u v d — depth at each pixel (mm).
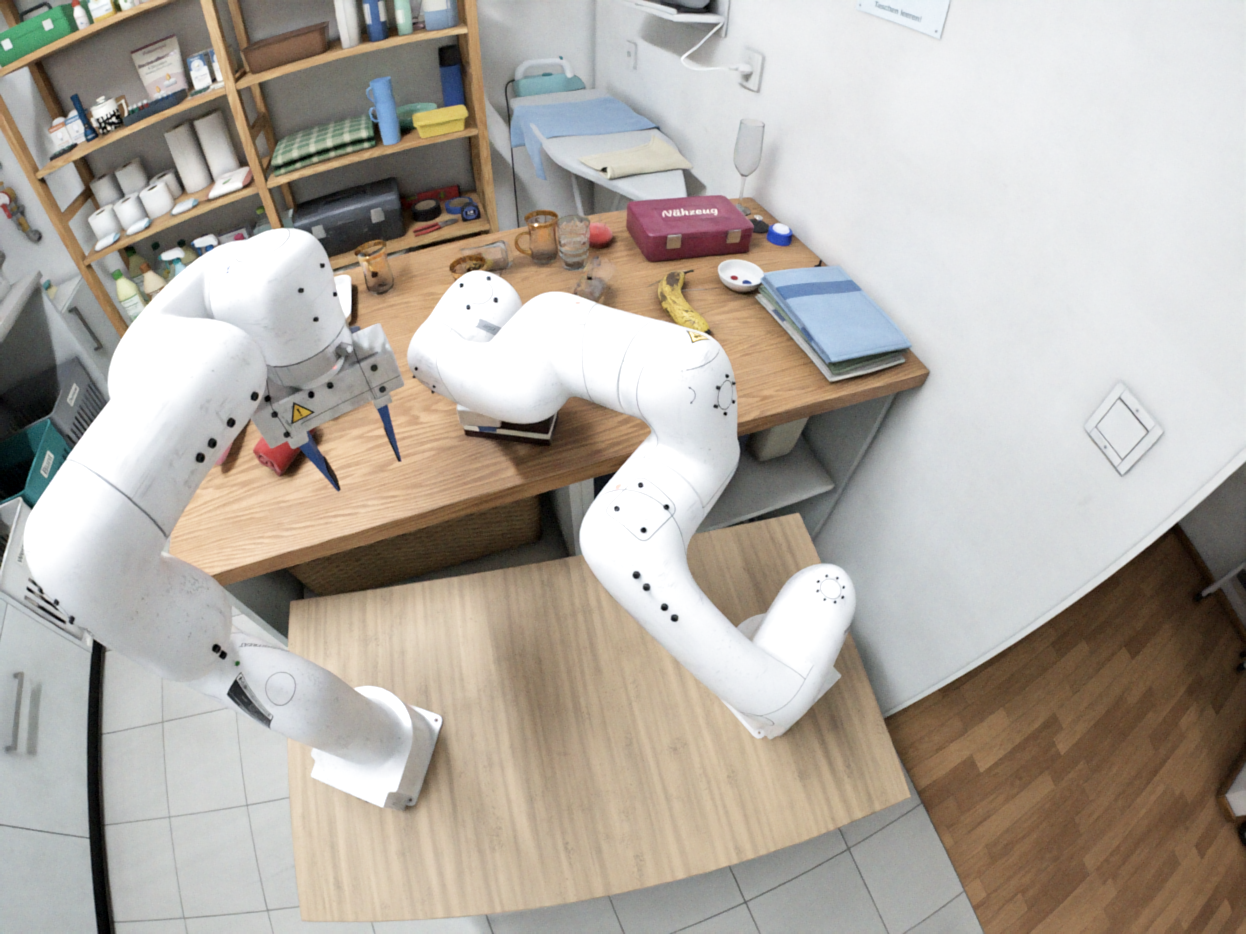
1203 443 422
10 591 932
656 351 390
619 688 707
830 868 1126
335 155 1467
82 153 988
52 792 829
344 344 378
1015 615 788
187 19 1058
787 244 1065
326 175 1758
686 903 1085
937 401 867
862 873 1112
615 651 738
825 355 806
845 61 760
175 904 913
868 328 827
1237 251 322
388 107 1411
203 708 1267
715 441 422
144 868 949
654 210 1008
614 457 727
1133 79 352
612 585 417
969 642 913
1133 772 1178
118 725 1181
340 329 376
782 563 824
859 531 1201
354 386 418
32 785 772
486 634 744
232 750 1211
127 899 881
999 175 592
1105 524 588
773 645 466
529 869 562
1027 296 626
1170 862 975
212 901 946
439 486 689
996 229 635
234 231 1631
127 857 954
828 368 822
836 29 740
